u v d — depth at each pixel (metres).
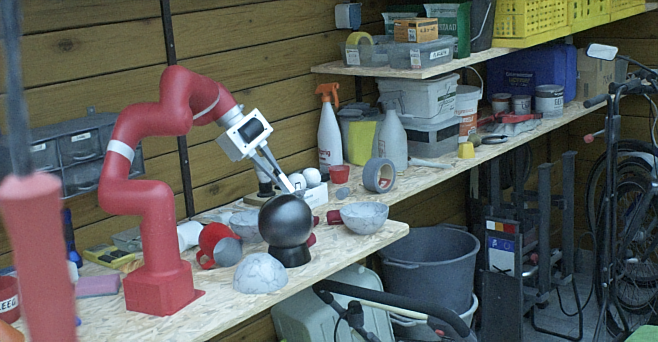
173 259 1.835
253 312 1.816
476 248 3.055
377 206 2.261
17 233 0.424
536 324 3.717
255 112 2.153
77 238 2.192
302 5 2.735
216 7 2.459
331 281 2.159
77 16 2.112
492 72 3.610
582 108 3.504
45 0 2.042
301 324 2.654
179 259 1.856
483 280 3.191
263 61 2.631
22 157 0.425
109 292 1.933
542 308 3.844
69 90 2.121
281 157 2.752
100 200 1.825
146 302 1.812
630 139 3.914
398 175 2.719
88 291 1.924
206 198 2.518
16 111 0.417
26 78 2.028
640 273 4.176
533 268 3.199
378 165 2.503
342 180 2.666
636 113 4.151
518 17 2.833
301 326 2.660
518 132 3.177
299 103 2.783
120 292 1.949
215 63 2.480
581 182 4.437
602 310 2.958
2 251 2.038
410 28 2.549
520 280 3.115
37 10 2.029
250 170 2.651
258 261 1.898
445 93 2.874
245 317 1.799
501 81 3.592
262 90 2.643
